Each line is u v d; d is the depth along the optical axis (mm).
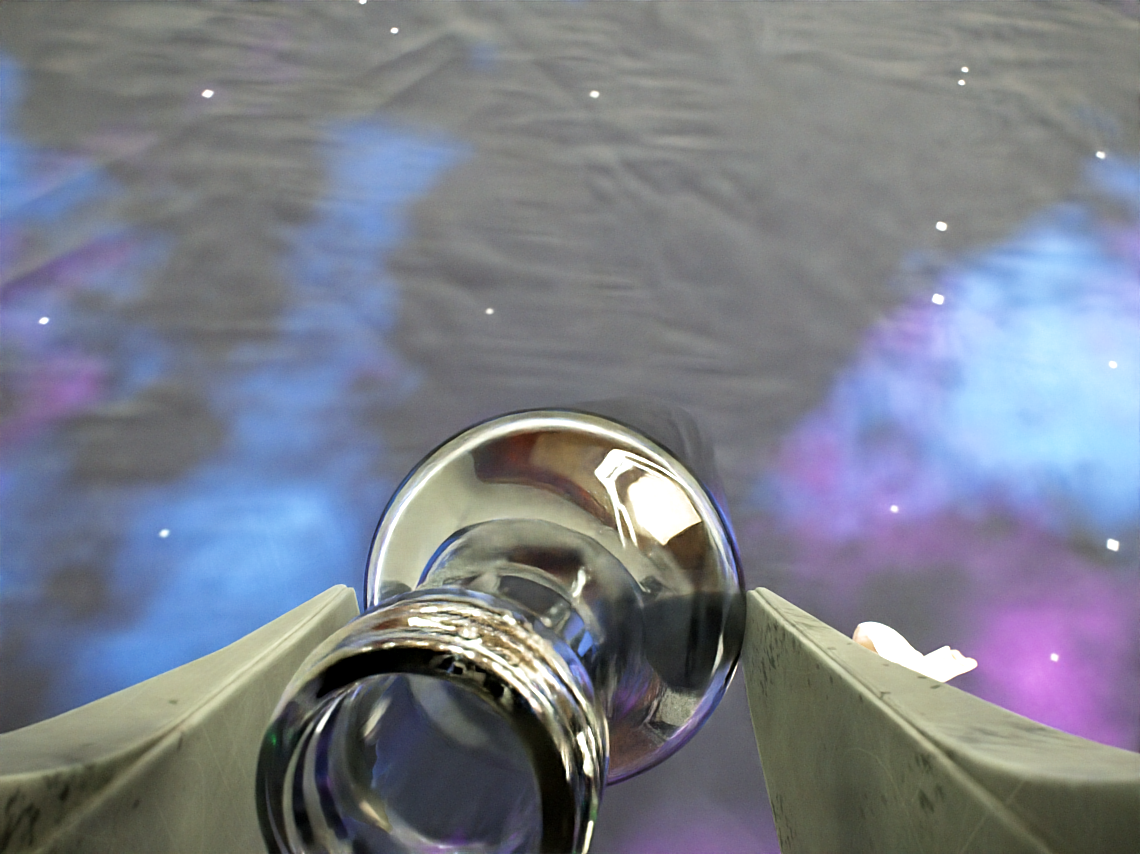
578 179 496
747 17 560
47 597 379
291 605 385
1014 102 545
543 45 537
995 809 69
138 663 370
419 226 474
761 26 558
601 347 451
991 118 538
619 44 542
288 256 460
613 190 494
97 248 454
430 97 513
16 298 439
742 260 480
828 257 485
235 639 377
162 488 403
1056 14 582
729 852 356
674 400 441
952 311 476
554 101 519
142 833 76
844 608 402
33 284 443
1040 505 431
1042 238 501
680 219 489
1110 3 591
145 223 463
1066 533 425
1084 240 503
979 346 467
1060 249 499
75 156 478
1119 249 502
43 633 373
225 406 422
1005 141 531
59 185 469
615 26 549
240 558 392
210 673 97
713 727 376
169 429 415
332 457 415
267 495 405
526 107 515
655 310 462
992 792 72
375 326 446
